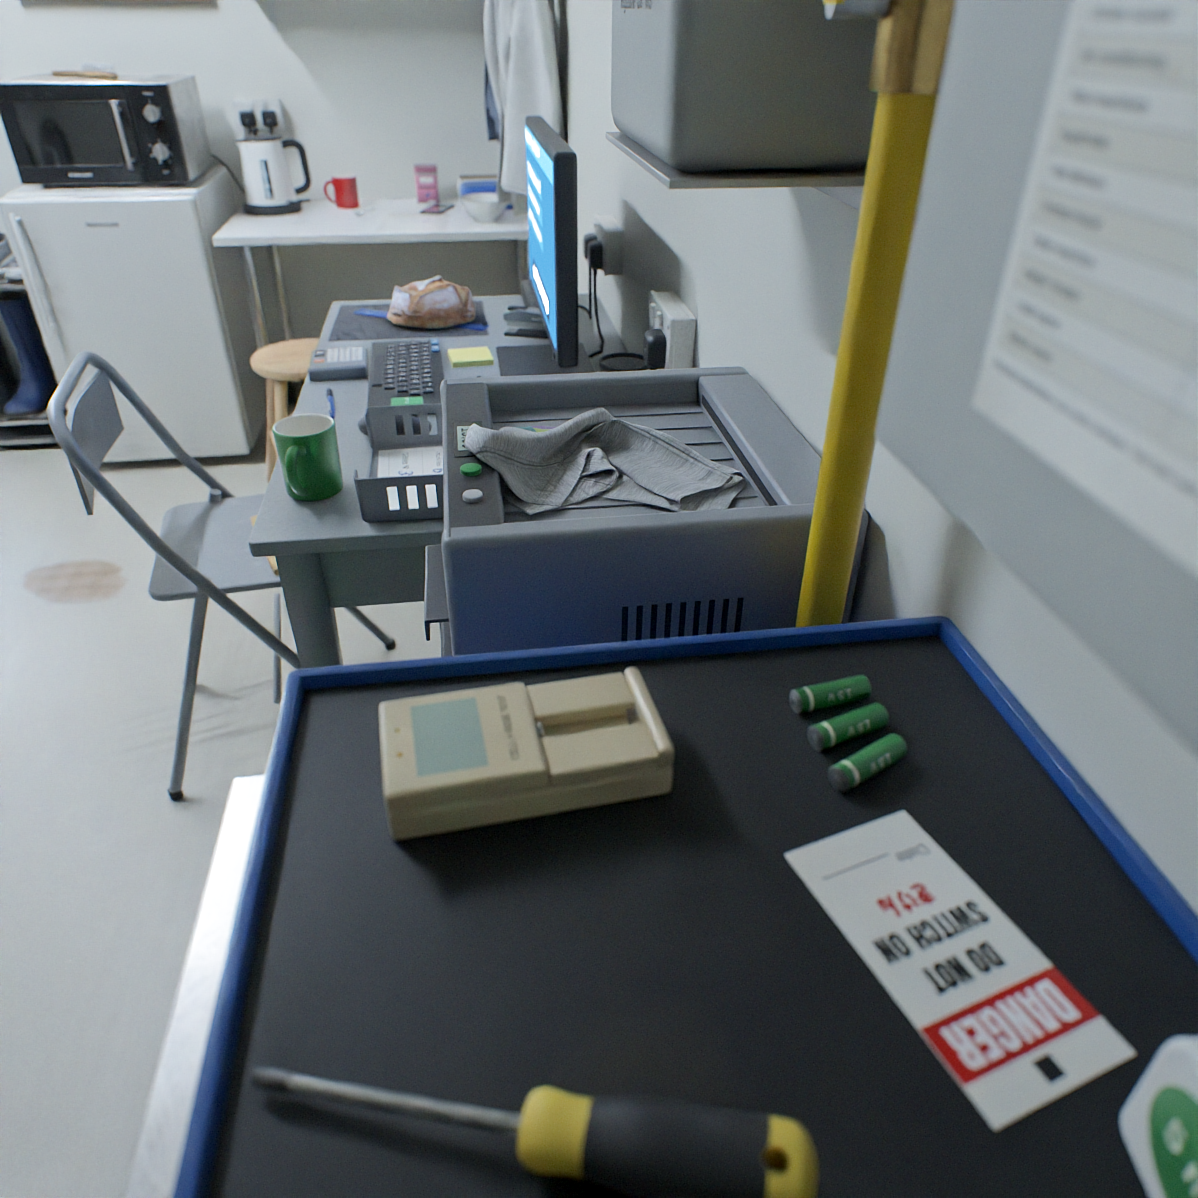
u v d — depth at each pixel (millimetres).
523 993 390
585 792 471
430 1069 362
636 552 696
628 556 697
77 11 2732
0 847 1649
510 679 571
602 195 1921
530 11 2268
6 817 1709
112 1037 1348
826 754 516
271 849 456
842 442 599
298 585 1181
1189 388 233
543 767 458
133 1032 1355
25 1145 1220
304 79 2914
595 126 1943
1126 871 449
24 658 2122
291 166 3044
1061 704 507
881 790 493
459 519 696
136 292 2670
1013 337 306
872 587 740
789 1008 385
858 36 587
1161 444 244
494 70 2394
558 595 707
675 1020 380
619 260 1731
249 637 2200
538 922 420
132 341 2743
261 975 396
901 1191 326
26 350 3068
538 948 409
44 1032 1354
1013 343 306
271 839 458
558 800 470
